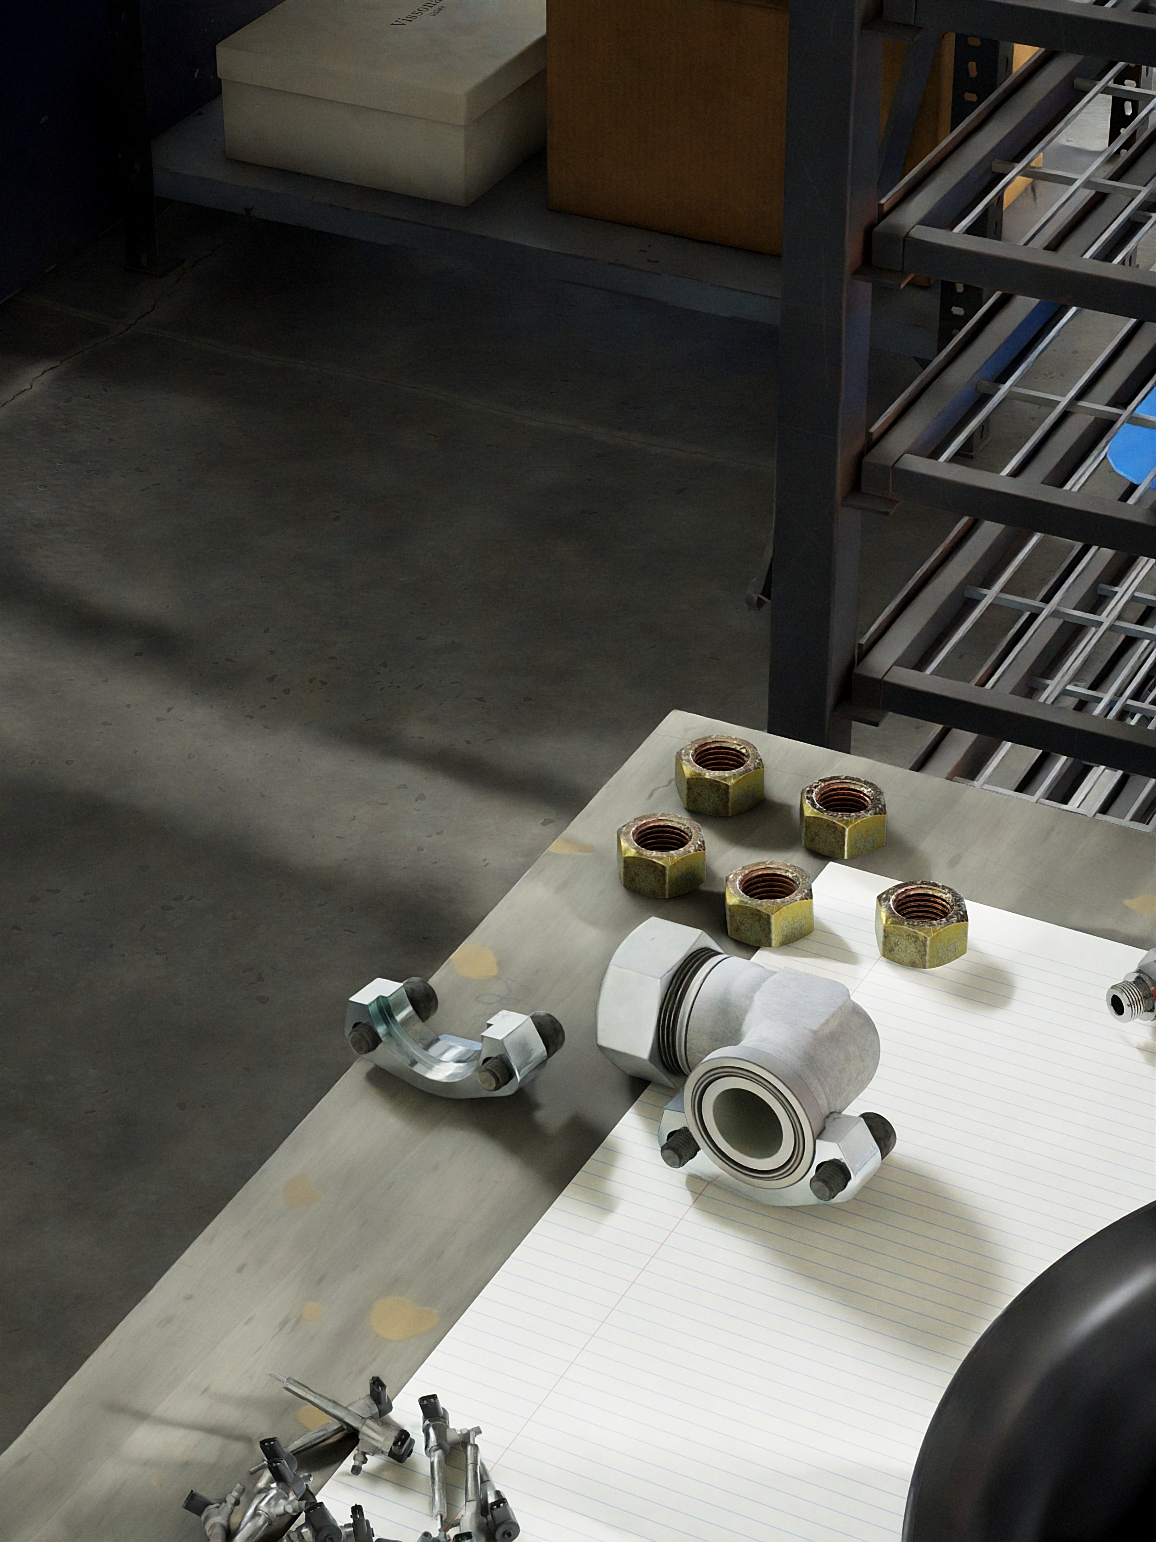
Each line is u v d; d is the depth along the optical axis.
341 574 3.083
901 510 3.179
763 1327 1.141
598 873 1.359
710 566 3.094
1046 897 1.345
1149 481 1.488
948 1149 1.217
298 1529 1.049
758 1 3.221
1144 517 1.453
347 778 2.809
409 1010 1.254
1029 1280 1.160
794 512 1.510
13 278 3.540
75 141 3.581
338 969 2.594
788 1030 1.183
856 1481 1.083
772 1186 1.182
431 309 3.529
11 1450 1.096
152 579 3.076
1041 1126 1.228
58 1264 2.320
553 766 2.824
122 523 3.160
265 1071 2.492
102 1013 2.549
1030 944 1.318
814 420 1.483
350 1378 1.123
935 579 1.621
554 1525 1.067
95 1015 2.547
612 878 1.356
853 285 1.451
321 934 2.631
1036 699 2.908
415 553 3.114
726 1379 1.121
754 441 3.291
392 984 1.253
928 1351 1.132
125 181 3.549
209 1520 1.053
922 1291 1.156
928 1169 1.208
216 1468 1.089
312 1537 1.043
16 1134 2.433
